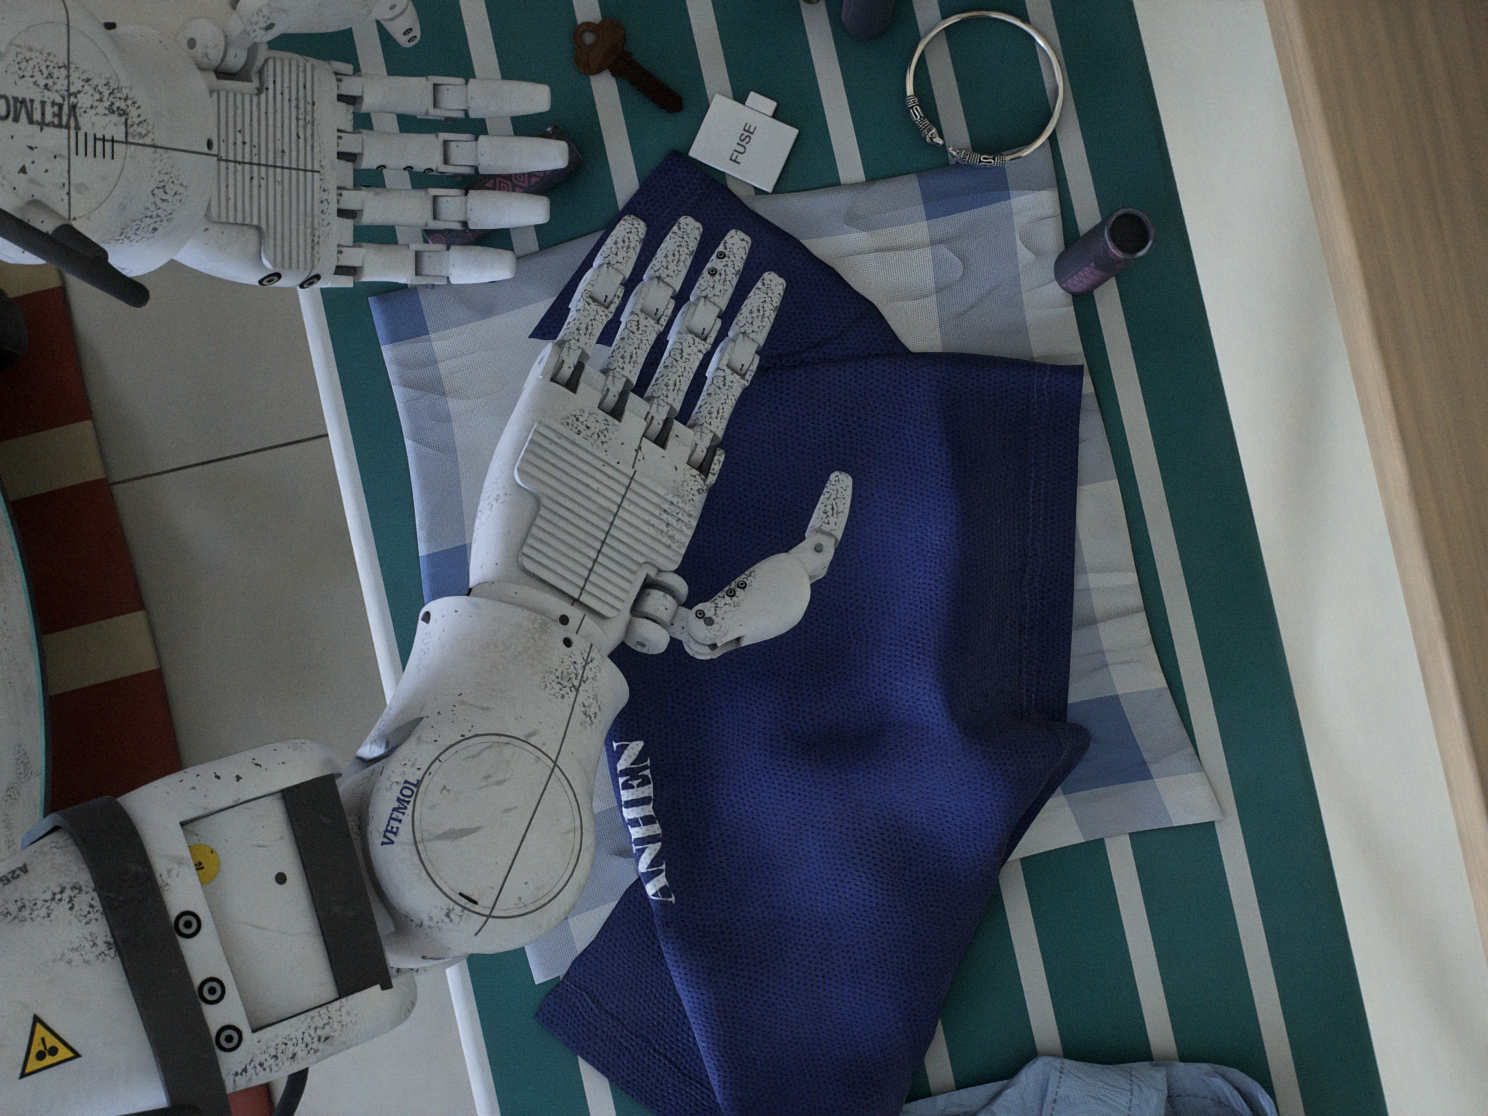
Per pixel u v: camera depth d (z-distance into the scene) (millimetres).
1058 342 914
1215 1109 896
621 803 898
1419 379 433
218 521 1731
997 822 882
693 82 918
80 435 1724
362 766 799
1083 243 873
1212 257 1325
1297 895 909
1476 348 433
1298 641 1324
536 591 785
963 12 918
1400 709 1151
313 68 773
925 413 903
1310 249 1130
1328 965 908
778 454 909
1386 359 433
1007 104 919
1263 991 907
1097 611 911
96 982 666
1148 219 849
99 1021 664
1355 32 435
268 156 755
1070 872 908
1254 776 910
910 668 887
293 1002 695
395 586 911
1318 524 1227
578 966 903
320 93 782
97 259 611
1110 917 908
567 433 815
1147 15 1348
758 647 905
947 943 889
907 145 918
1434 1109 1248
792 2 920
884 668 893
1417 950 1215
